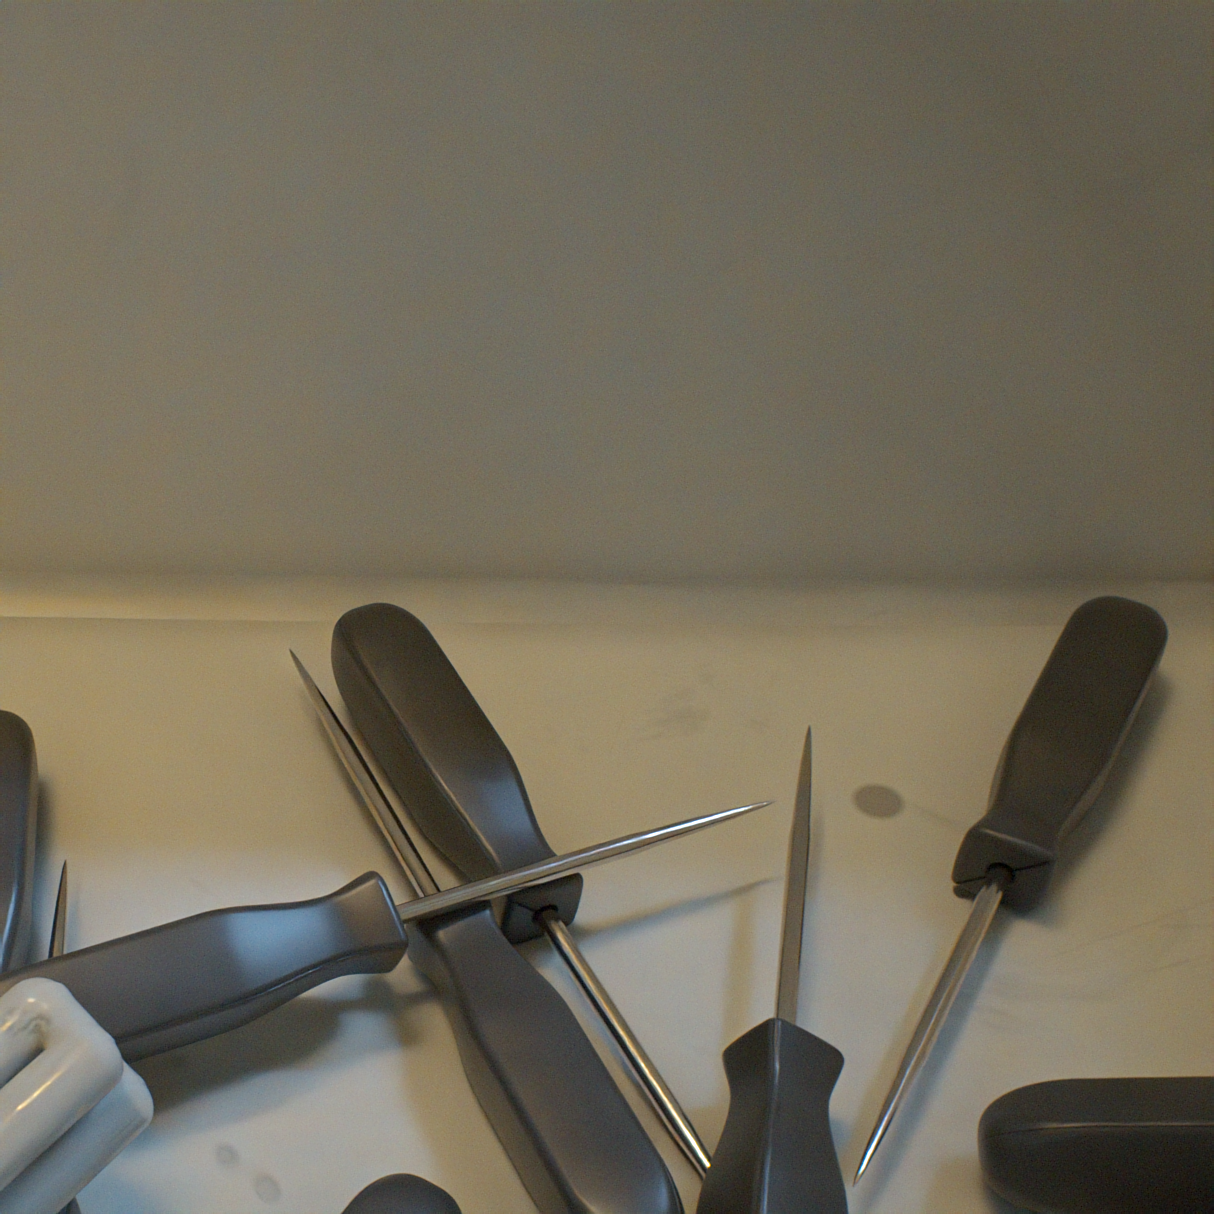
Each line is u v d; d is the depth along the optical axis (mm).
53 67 403
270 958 372
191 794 439
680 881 422
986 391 444
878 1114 370
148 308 435
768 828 431
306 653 469
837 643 470
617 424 450
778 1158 348
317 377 444
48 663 467
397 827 416
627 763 444
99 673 465
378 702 428
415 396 447
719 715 454
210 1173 374
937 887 420
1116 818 433
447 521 467
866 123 407
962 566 472
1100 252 423
